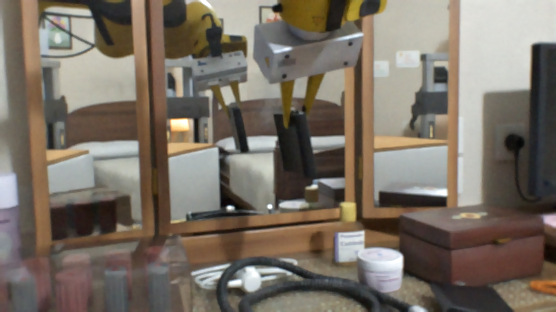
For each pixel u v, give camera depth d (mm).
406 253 856
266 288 749
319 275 798
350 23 635
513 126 1142
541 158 975
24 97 841
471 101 1111
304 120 702
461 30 1089
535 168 980
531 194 992
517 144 1112
